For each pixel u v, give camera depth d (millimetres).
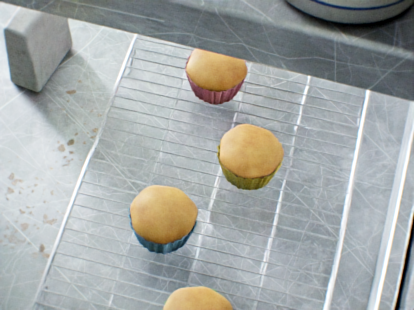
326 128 1113
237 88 1087
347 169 1061
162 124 1107
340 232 1016
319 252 1022
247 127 1035
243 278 1001
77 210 1039
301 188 1066
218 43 537
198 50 1093
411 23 518
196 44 542
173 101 1126
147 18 537
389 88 527
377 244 1030
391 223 942
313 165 1084
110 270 1000
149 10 532
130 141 1092
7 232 1020
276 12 517
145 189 991
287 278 1003
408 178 956
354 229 1040
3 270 994
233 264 1010
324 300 991
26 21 1067
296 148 1096
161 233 960
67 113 1110
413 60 507
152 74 1147
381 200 1062
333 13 507
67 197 1047
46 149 1081
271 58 534
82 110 1113
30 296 979
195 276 1000
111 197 1050
